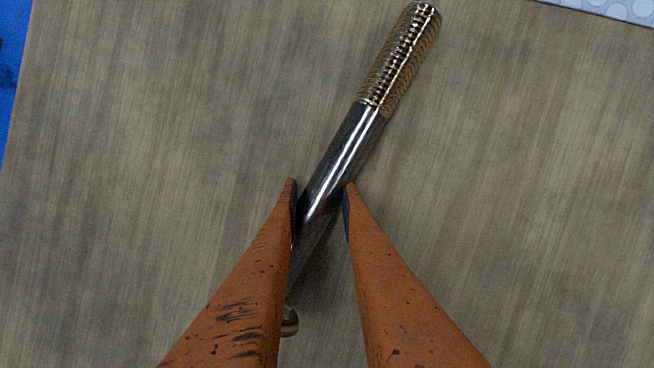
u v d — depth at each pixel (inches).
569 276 6.64
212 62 7.15
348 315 7.13
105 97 7.44
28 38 7.56
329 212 6.19
